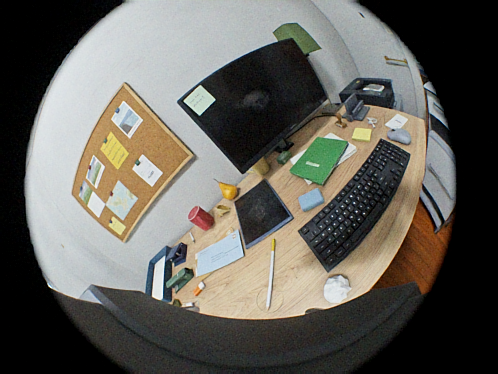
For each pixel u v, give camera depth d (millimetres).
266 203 469
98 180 428
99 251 558
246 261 372
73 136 272
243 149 407
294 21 354
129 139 437
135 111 400
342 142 377
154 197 576
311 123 625
